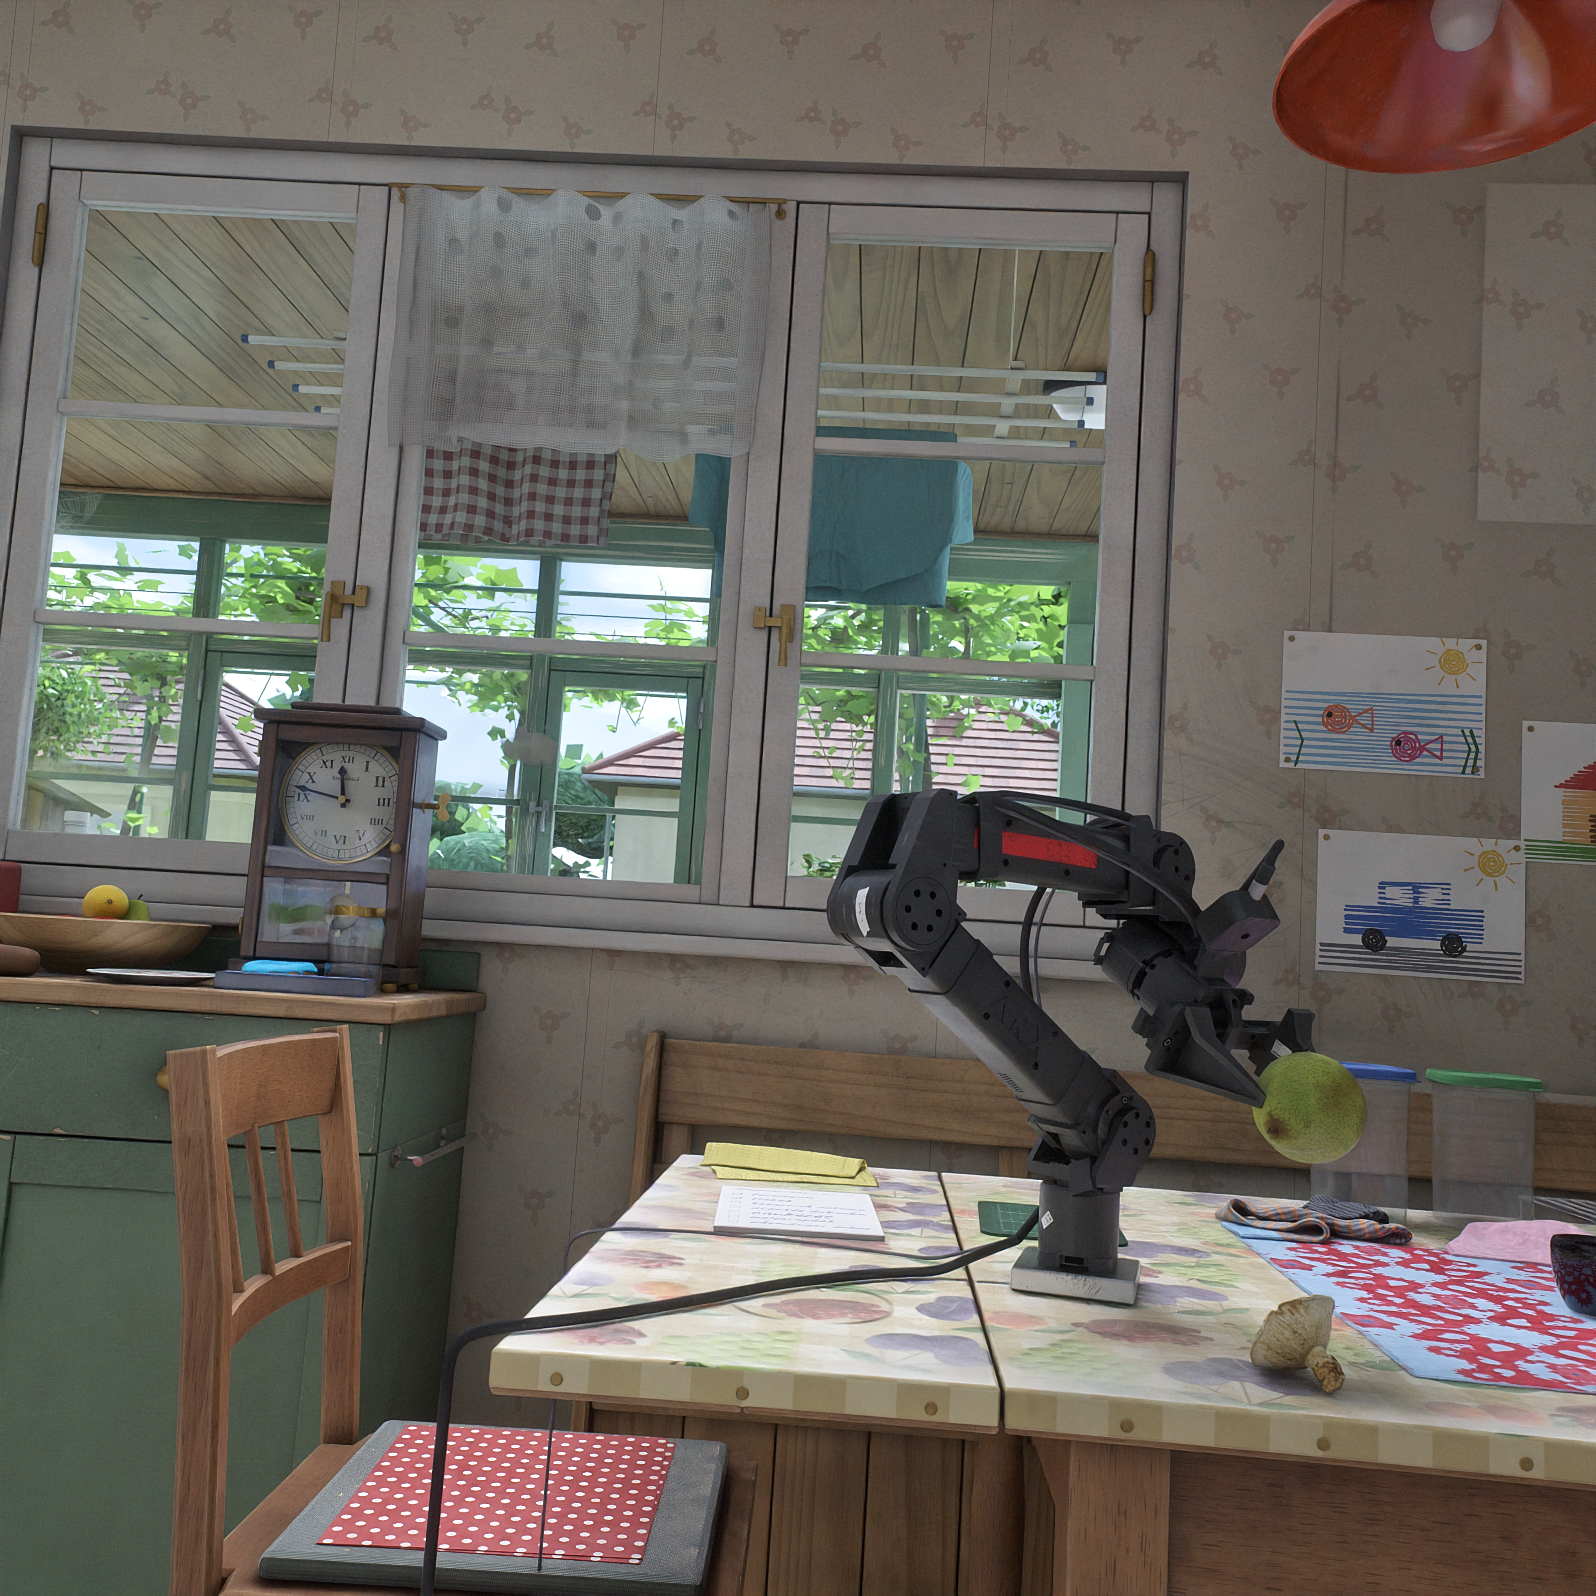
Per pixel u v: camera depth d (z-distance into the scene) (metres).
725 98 2.391
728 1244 1.219
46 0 2.466
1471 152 1.519
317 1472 1.459
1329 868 2.210
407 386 2.366
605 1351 0.884
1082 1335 0.995
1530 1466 0.840
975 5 2.386
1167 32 2.365
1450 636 2.240
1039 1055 1.105
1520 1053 2.170
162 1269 1.825
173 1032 1.848
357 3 2.439
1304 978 2.196
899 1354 0.917
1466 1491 0.897
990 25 2.381
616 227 2.376
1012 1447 1.577
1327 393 2.289
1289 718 2.237
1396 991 2.188
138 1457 1.802
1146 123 2.351
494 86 2.413
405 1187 1.954
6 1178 1.839
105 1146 1.837
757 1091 2.169
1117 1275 1.110
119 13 2.458
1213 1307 1.107
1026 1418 0.857
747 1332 0.947
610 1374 0.872
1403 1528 0.896
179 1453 1.213
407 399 2.365
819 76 2.387
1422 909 2.197
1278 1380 0.920
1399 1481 0.899
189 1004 1.835
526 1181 2.221
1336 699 2.236
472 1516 1.310
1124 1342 0.985
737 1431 1.776
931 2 2.390
